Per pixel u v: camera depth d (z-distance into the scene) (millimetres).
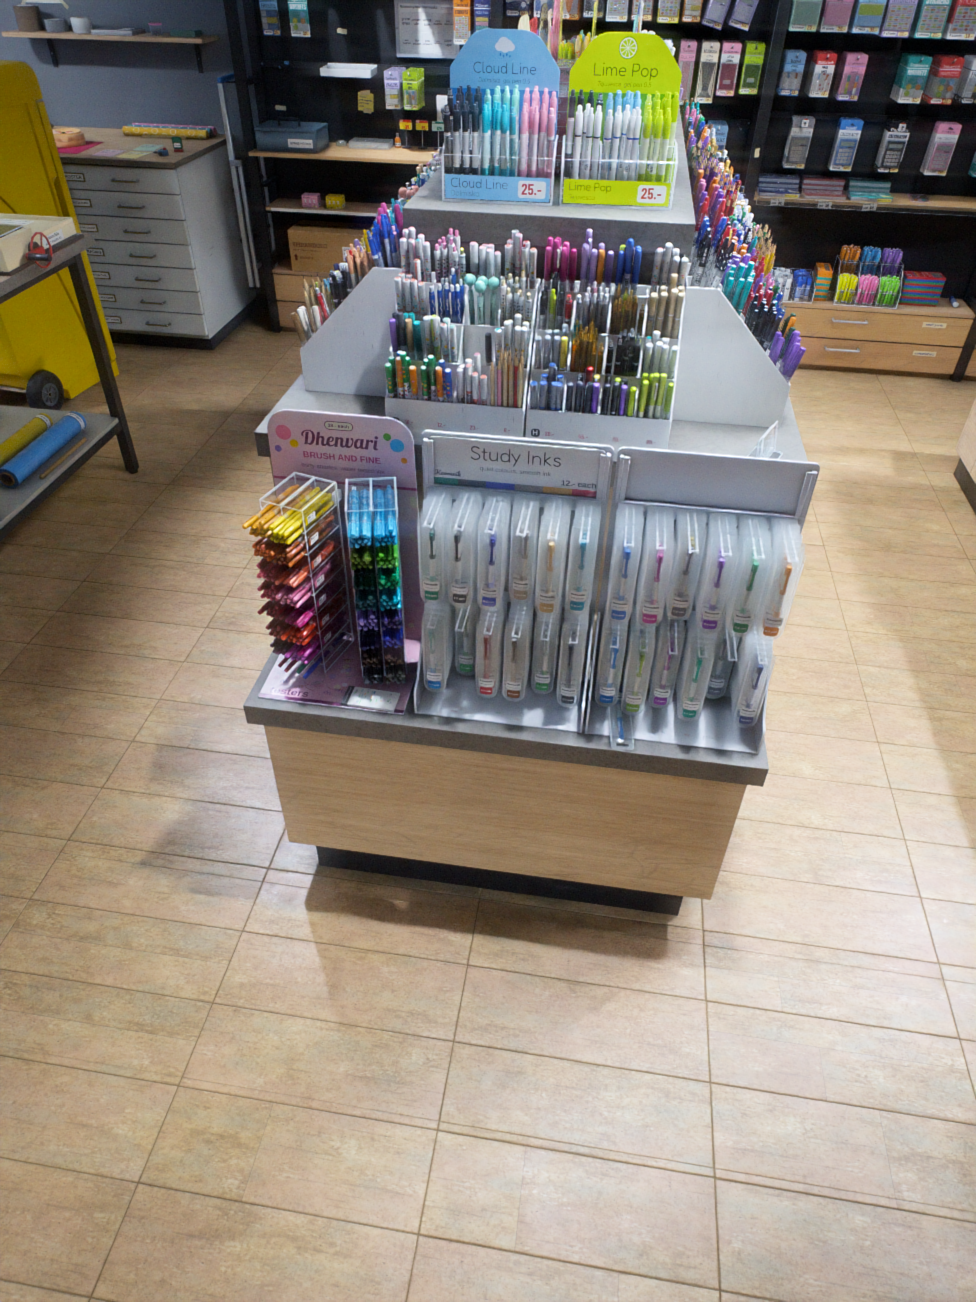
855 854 2089
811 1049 1721
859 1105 1640
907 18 3496
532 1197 1512
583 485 1436
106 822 2129
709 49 3662
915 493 3457
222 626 2732
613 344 1459
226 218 4456
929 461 3672
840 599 2895
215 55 4221
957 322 4161
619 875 1850
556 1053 1707
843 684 2565
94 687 2505
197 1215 1483
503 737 1600
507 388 1458
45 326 3765
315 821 1892
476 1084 1659
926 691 2547
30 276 2667
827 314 4228
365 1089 1648
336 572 1657
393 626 1581
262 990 1799
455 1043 1719
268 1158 1553
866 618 2816
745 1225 1484
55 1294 1394
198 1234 1461
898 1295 1411
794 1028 1754
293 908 1950
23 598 2829
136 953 1859
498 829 1812
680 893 1858
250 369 4322
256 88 4175
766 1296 1407
